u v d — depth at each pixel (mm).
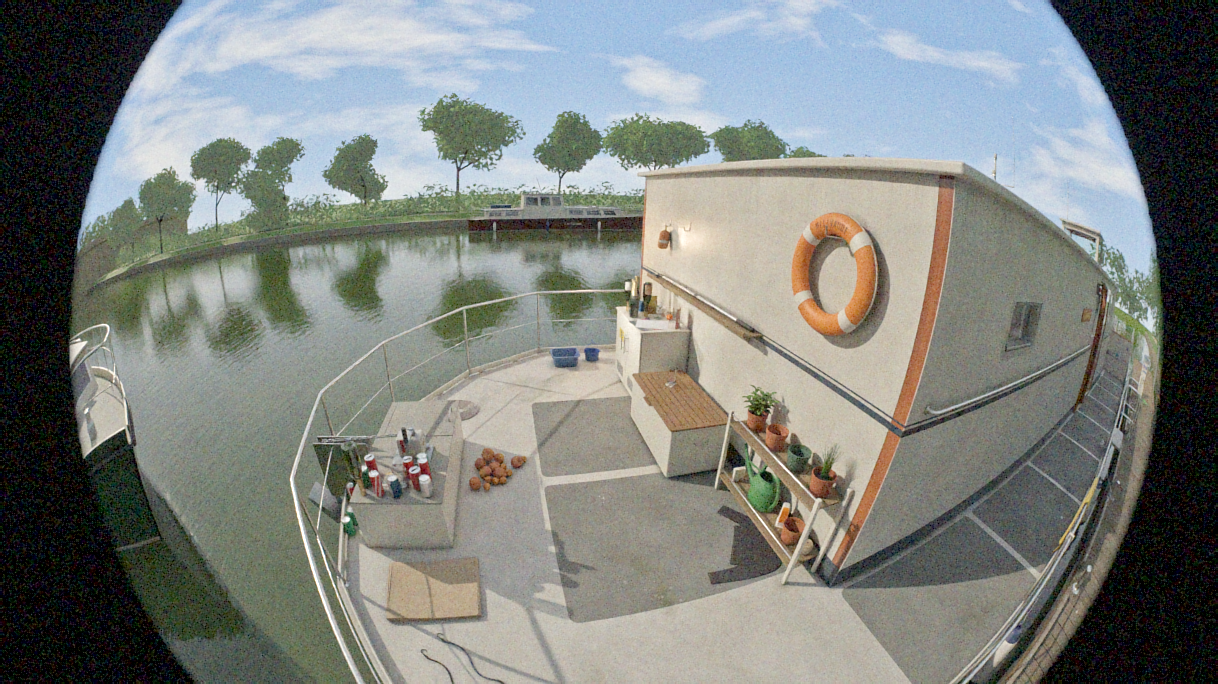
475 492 2510
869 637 1404
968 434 1693
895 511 1675
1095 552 958
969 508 2141
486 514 2325
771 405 2292
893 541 1819
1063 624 643
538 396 3861
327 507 2209
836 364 1859
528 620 1634
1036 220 1299
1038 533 1621
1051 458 2410
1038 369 1870
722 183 2859
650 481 2743
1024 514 1874
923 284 1318
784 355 2288
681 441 2678
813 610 1647
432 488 1944
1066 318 1929
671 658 1462
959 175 1024
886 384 1536
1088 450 2271
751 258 2581
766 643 1497
